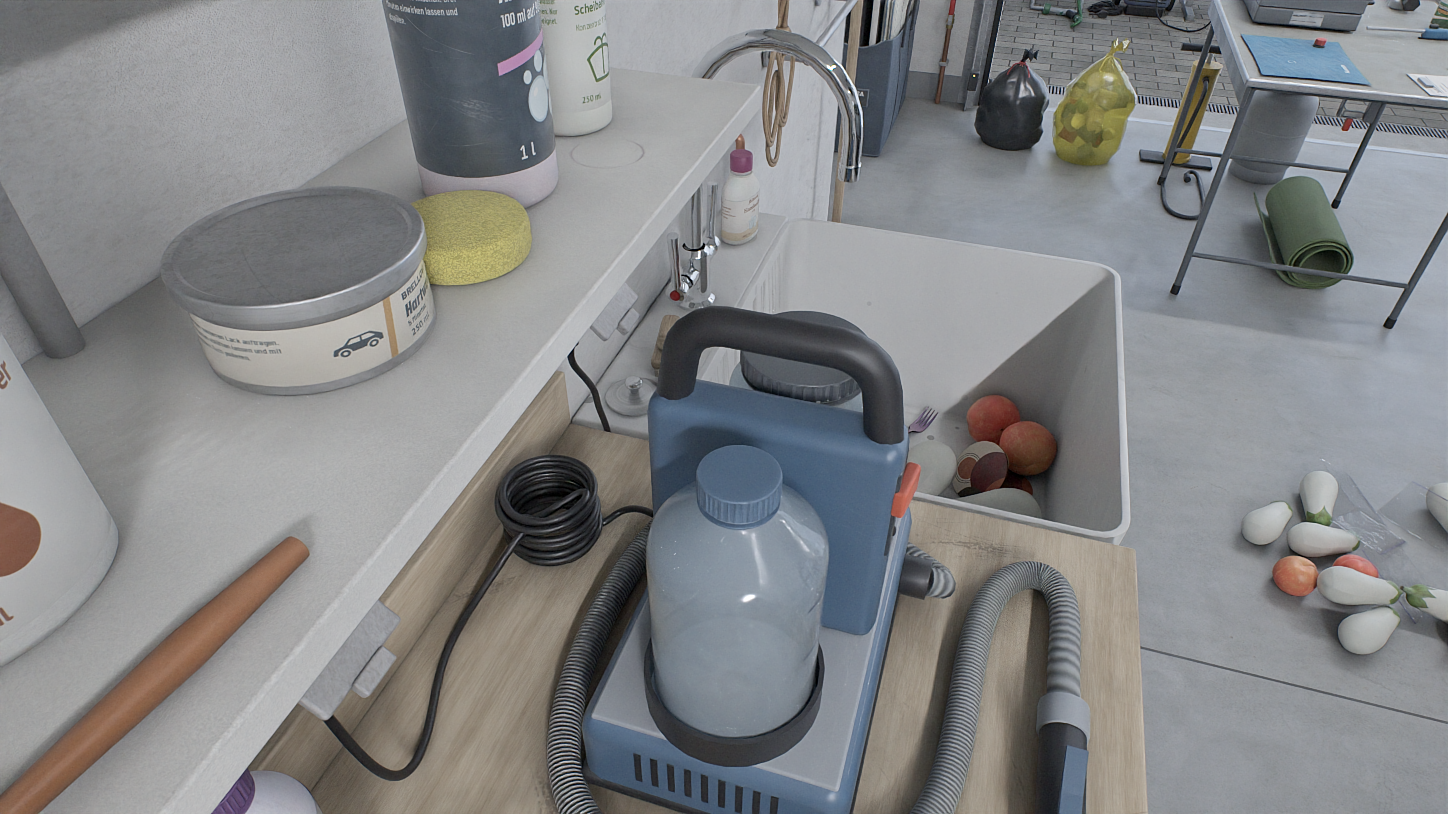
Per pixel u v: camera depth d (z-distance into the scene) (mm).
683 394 580
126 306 442
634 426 1007
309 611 300
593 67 584
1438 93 2279
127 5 422
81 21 403
